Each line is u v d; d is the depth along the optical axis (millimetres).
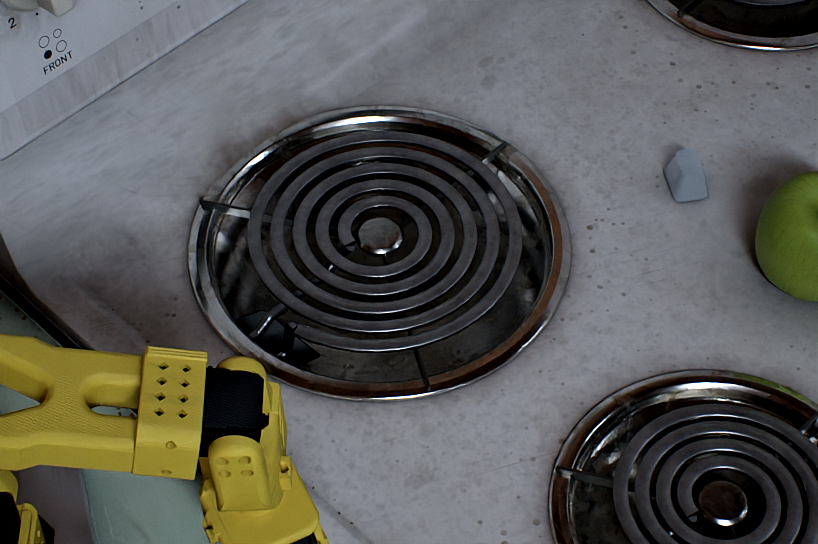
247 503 835
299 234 1174
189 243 1185
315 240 1232
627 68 1287
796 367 1124
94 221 1177
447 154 1219
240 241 1207
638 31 1310
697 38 1305
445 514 1060
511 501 1065
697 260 1177
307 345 1164
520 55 1295
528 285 1180
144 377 814
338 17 1260
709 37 1303
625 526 1037
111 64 1099
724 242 1187
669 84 1277
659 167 1228
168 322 1148
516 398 1111
